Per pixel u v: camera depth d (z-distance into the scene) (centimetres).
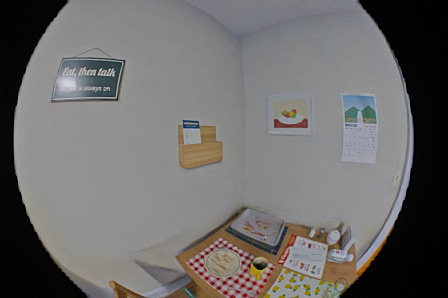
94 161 26.5
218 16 59.7
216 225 75.7
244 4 44.4
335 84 39.6
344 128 39.0
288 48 57.6
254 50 78.8
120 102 32.8
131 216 35.1
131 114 36.5
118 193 32.5
